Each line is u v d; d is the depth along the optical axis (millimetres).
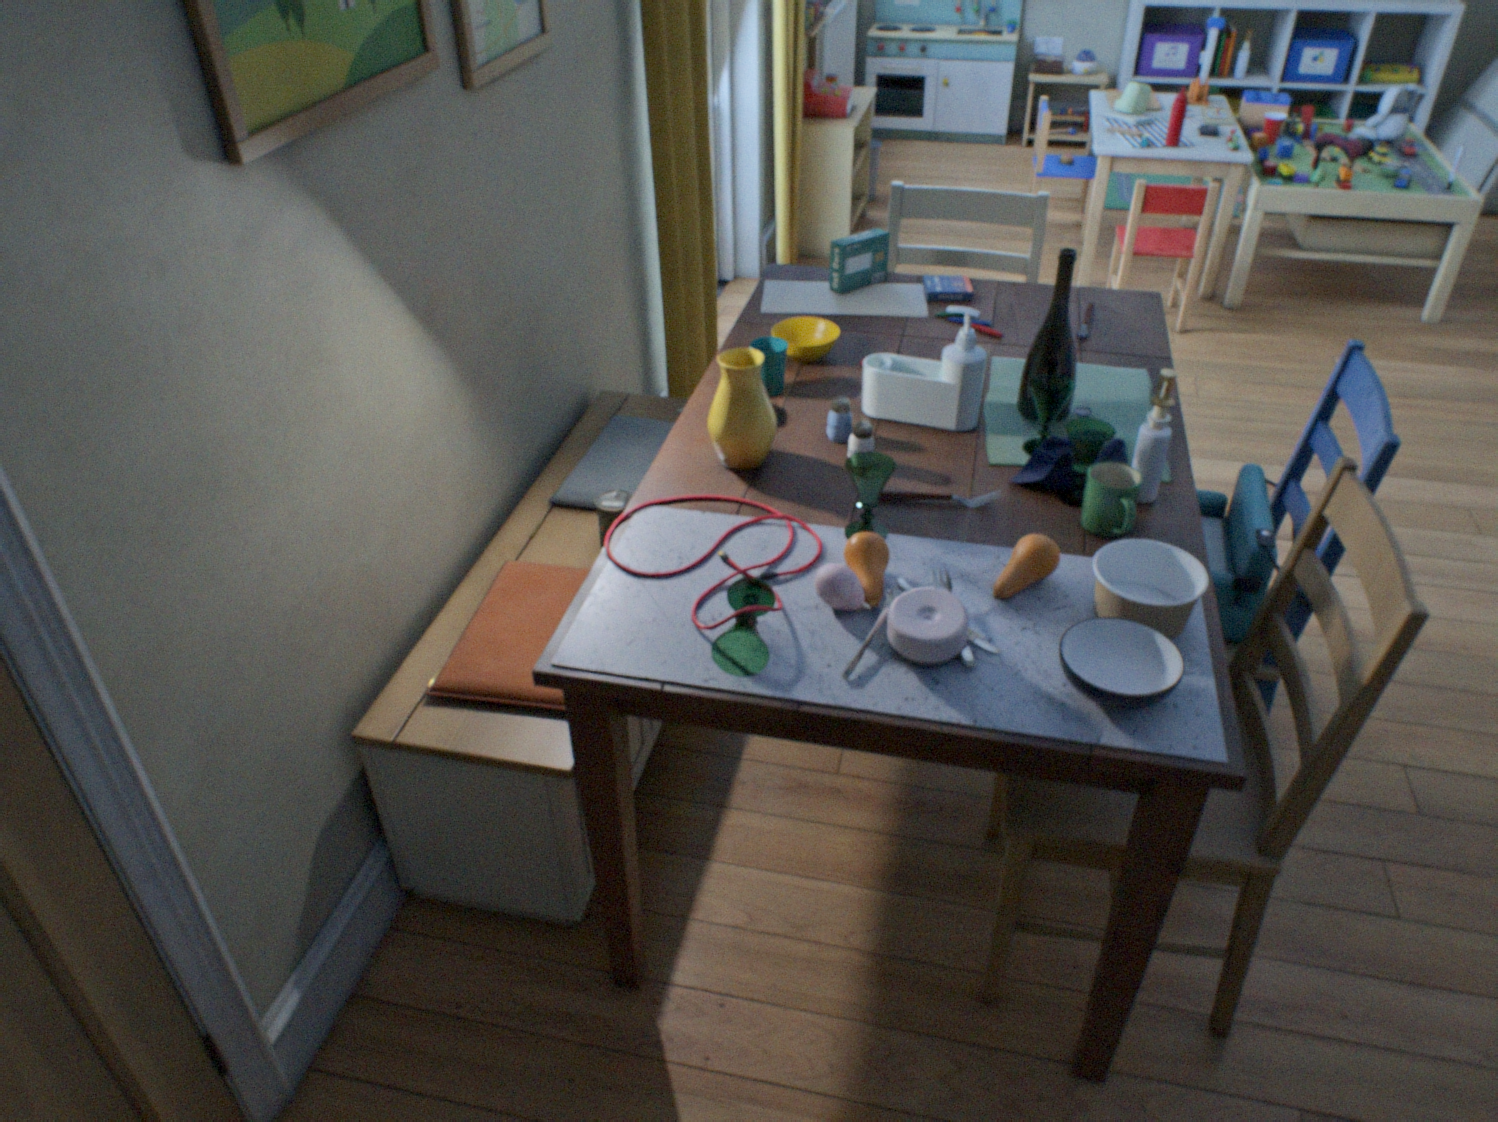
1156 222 5068
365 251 1727
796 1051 1834
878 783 2311
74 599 1244
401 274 1839
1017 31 5921
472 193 2047
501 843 1902
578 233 2579
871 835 2201
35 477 1172
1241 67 5613
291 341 1572
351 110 1609
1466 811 2238
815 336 2266
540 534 2270
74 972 1312
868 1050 1834
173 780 1441
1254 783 1703
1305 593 1666
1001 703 1413
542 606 2021
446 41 1890
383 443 1848
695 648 1506
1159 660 1437
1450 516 3099
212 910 1553
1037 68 5880
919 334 2326
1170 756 1340
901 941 2003
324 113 1547
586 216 2615
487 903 2016
